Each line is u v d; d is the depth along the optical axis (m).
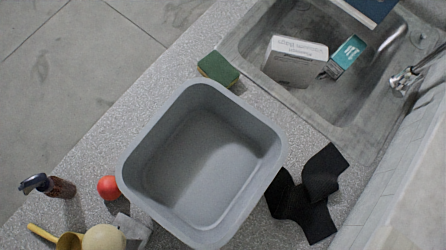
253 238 0.688
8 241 0.646
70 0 1.914
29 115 1.661
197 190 0.709
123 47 1.827
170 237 0.677
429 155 0.522
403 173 0.603
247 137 0.750
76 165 0.711
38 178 0.534
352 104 0.922
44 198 0.682
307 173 0.736
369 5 0.849
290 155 0.753
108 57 1.800
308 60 0.831
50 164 1.587
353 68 1.036
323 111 0.979
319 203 0.713
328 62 0.977
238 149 0.744
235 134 0.755
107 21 1.876
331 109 0.983
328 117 0.974
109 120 0.750
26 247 0.646
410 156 0.623
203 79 0.674
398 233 0.226
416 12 0.925
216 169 0.726
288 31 1.063
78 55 1.793
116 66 1.786
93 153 0.723
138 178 0.685
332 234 0.700
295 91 0.994
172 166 0.722
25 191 0.536
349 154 0.761
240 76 0.809
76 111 1.687
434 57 0.672
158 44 1.847
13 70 1.737
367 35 1.057
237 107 0.674
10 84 1.709
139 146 0.632
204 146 0.741
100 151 0.726
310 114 0.787
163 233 0.679
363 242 0.560
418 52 0.874
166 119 0.671
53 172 0.702
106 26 1.865
